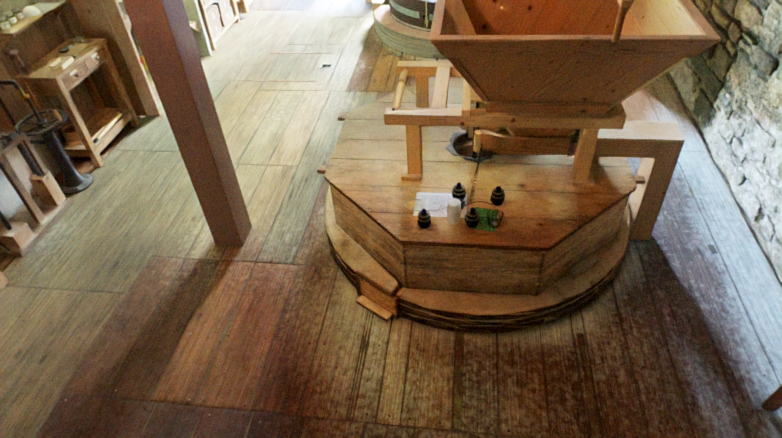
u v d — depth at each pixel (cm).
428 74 347.2
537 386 285.9
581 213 295.8
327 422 277.1
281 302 339.3
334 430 273.7
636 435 263.1
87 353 318.6
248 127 501.9
